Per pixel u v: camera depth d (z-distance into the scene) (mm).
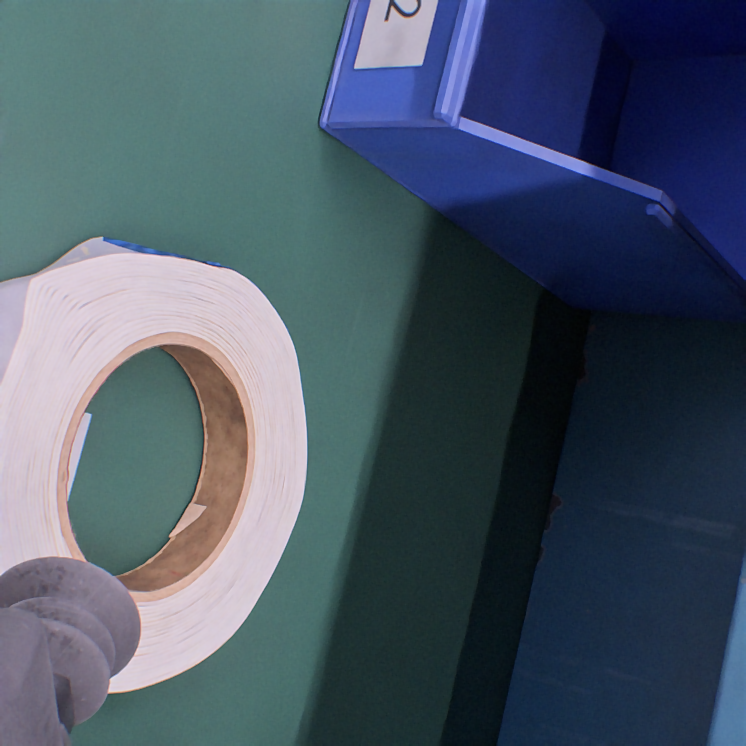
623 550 410
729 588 387
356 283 319
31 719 112
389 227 328
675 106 420
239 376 264
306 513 313
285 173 290
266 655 306
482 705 406
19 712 109
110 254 228
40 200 232
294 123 291
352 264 317
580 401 433
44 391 218
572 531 422
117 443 256
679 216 304
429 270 347
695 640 389
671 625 394
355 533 333
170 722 280
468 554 386
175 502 272
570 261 366
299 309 301
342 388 320
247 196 280
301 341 303
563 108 397
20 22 223
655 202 294
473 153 290
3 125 223
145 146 252
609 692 400
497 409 390
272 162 286
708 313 388
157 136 255
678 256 334
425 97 280
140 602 246
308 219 299
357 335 322
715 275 334
